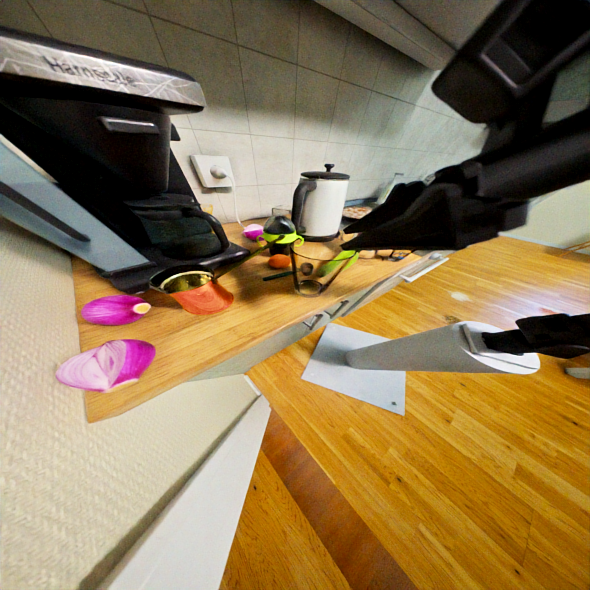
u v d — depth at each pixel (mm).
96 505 129
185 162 411
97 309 215
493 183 104
